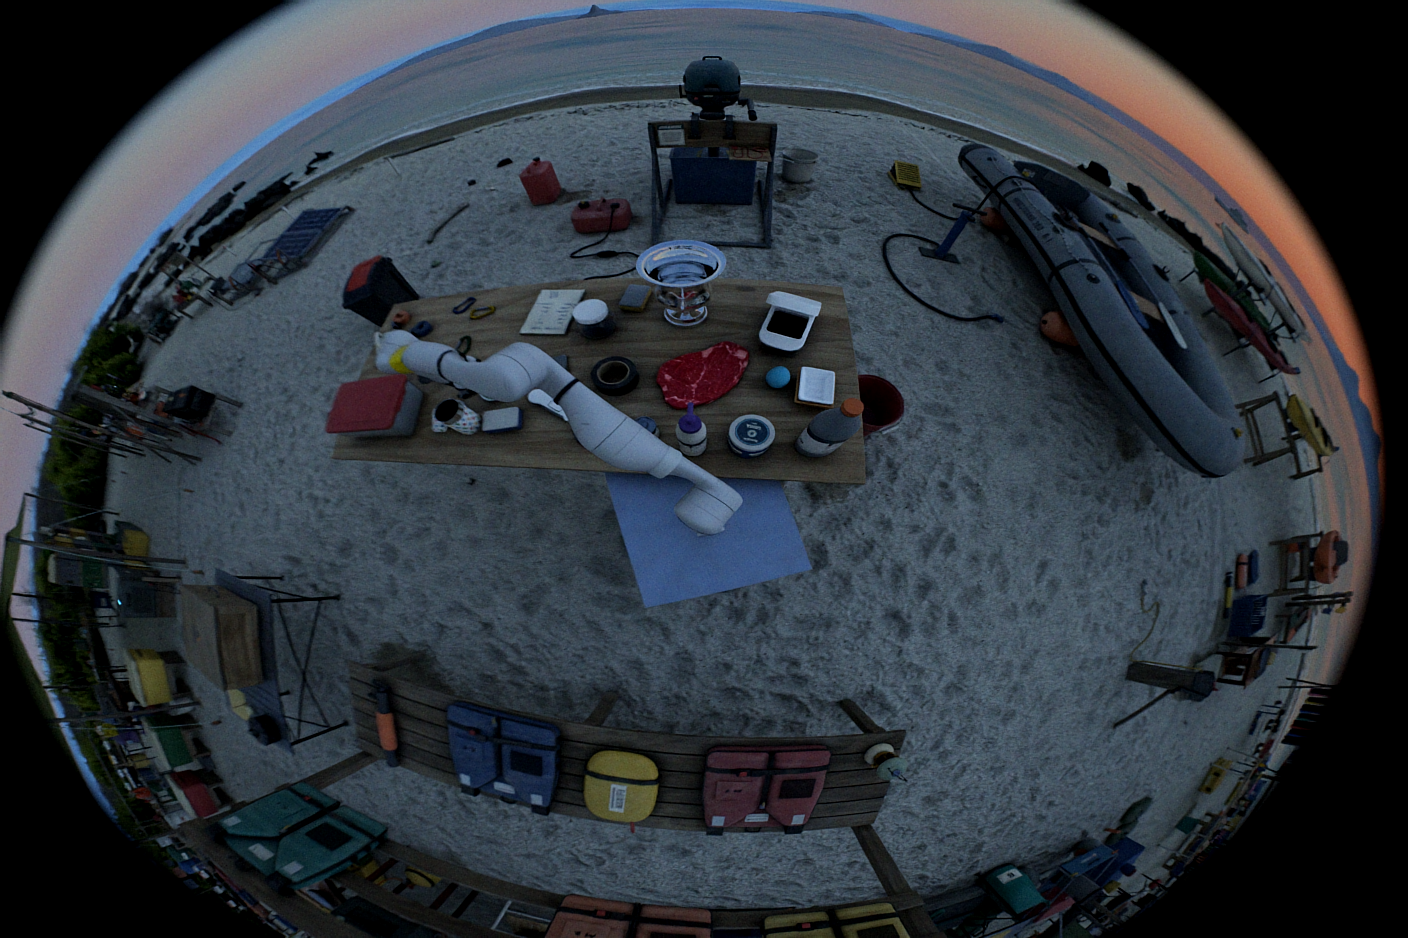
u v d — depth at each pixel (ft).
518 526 5.571
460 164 9.101
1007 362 5.807
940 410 5.641
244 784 3.921
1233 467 2.612
